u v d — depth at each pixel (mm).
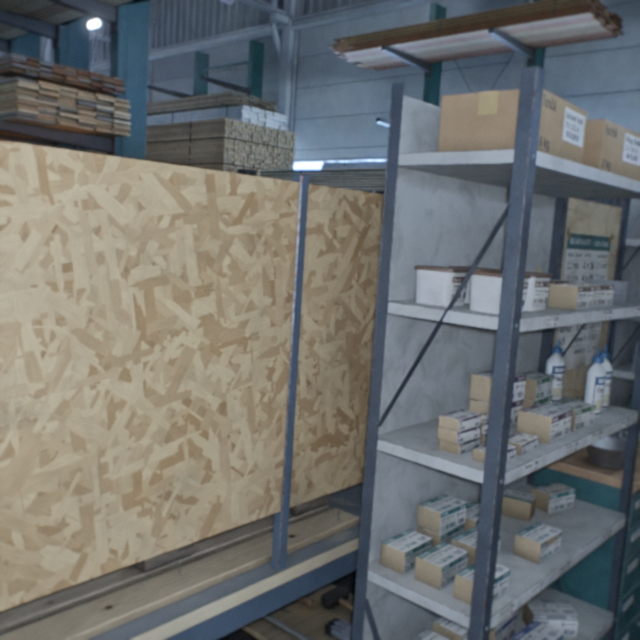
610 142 1825
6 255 1163
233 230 1521
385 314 1666
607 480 2291
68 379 1275
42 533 1277
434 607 1621
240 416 1609
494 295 1540
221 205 1488
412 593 1661
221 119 7293
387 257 1653
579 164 1596
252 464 1659
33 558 1270
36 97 5131
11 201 1157
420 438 1738
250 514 1676
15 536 1238
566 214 2365
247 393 1616
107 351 1328
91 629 1438
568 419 1840
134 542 1433
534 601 2180
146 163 1338
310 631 2463
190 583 1644
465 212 1922
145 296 1376
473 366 2068
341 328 1841
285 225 1638
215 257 1494
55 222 1218
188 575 1681
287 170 6775
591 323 2685
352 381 1905
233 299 1547
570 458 2455
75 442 1303
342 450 1912
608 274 2754
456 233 1902
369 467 1722
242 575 1742
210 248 1481
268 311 1633
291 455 1752
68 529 1315
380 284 1671
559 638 1992
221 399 1559
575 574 2384
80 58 6641
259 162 7689
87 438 1320
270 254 1614
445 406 1977
